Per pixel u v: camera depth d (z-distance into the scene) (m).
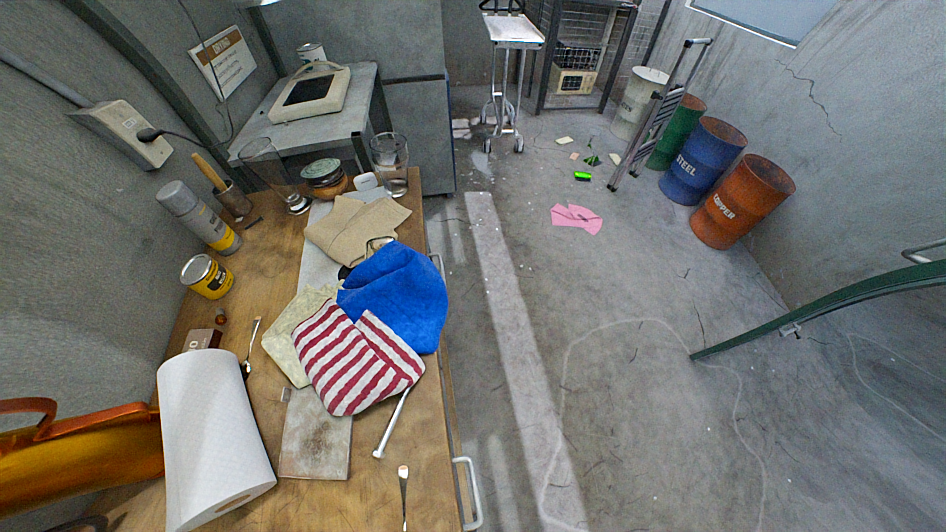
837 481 0.930
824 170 1.151
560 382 1.242
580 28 2.664
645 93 2.047
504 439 1.104
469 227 1.771
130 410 0.269
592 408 1.175
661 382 1.236
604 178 2.105
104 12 0.366
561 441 1.099
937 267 0.474
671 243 1.741
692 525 0.876
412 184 0.700
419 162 1.605
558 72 2.768
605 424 1.135
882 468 0.963
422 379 0.433
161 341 0.423
